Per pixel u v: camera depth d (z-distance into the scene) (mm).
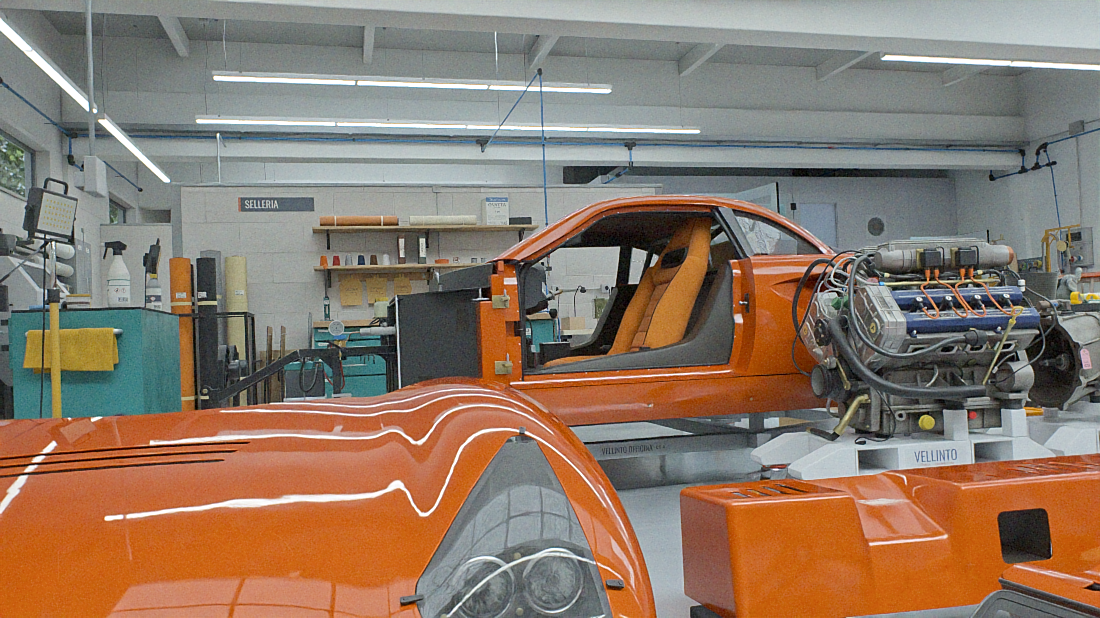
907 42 6821
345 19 5837
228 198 6762
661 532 2912
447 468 1511
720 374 3459
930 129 12167
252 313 6611
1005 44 6979
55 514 1290
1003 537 2040
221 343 6518
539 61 10487
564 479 1458
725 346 3513
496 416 1706
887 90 12116
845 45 6828
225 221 6749
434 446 1629
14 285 6448
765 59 11405
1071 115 11770
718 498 1847
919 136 12117
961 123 12304
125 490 1387
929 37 6782
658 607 2114
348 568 1216
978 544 1851
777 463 3104
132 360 3375
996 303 2788
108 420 1769
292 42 10015
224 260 6737
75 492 1374
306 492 1433
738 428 3836
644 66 11195
